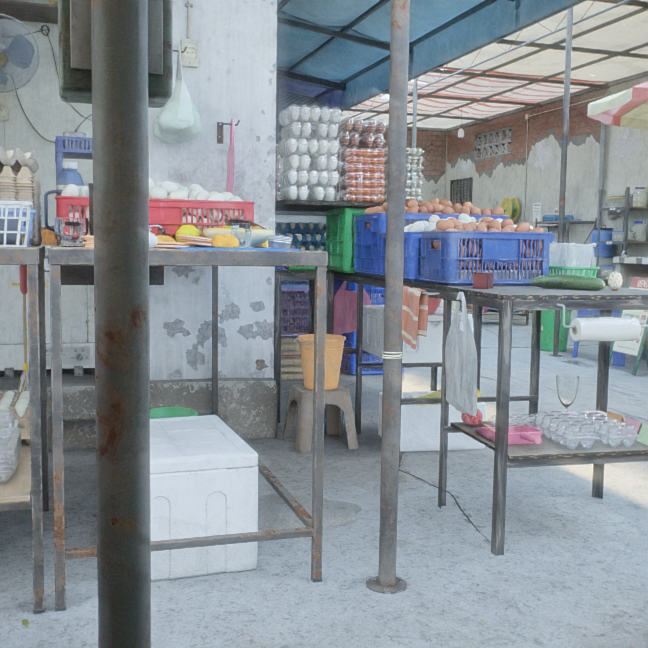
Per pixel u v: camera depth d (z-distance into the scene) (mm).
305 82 10441
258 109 3798
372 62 9148
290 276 4243
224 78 3739
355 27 8253
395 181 2146
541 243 2958
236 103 3765
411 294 3040
